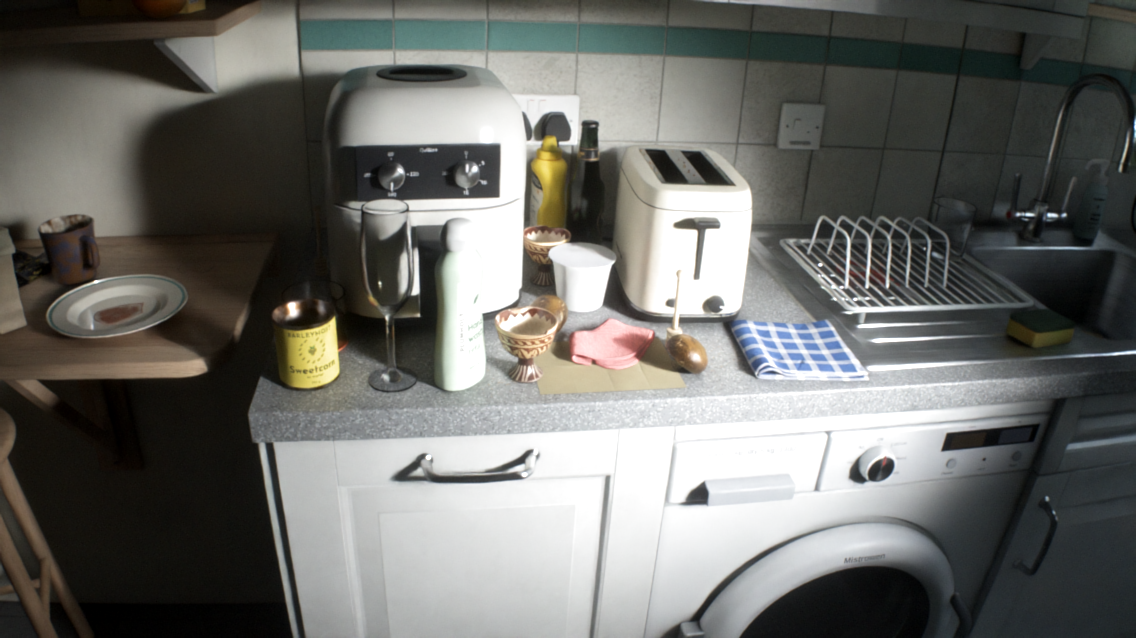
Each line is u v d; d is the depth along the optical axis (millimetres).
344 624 1053
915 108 1463
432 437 940
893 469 1055
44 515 1599
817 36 1380
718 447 1020
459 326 911
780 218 1525
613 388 962
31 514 1423
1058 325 1092
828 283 1287
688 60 1369
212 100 1293
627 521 1038
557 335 1079
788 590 1102
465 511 996
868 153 1491
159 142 1309
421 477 963
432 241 964
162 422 1541
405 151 955
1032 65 1428
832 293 1194
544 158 1264
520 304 1159
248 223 1394
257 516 1669
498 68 1332
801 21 1363
